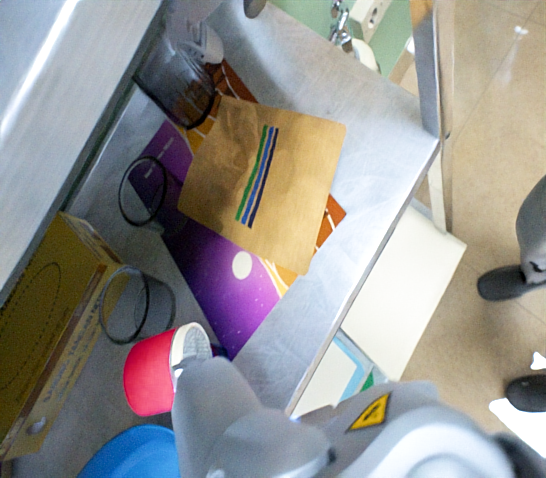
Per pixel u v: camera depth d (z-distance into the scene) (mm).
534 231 737
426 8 324
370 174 517
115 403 597
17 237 142
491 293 1266
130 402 427
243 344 539
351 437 156
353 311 879
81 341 605
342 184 528
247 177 571
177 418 231
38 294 601
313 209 528
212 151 585
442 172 575
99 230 669
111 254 630
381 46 1298
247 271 556
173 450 547
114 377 606
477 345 1275
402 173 502
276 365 518
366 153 524
